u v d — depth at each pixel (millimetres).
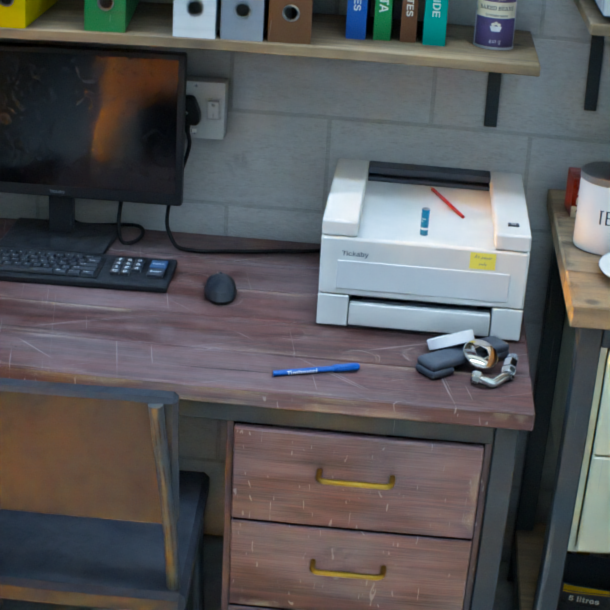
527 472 2959
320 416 2276
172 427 1987
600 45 2670
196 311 2518
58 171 2735
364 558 2358
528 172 2789
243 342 2408
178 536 2299
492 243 2434
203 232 2904
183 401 2289
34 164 2734
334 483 2264
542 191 2802
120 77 2650
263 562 2380
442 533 2325
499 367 2371
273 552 2370
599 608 2694
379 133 2788
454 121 2764
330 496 2317
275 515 2341
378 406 2238
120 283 2583
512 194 2595
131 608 2154
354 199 2515
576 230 2466
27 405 1981
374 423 2272
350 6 2480
